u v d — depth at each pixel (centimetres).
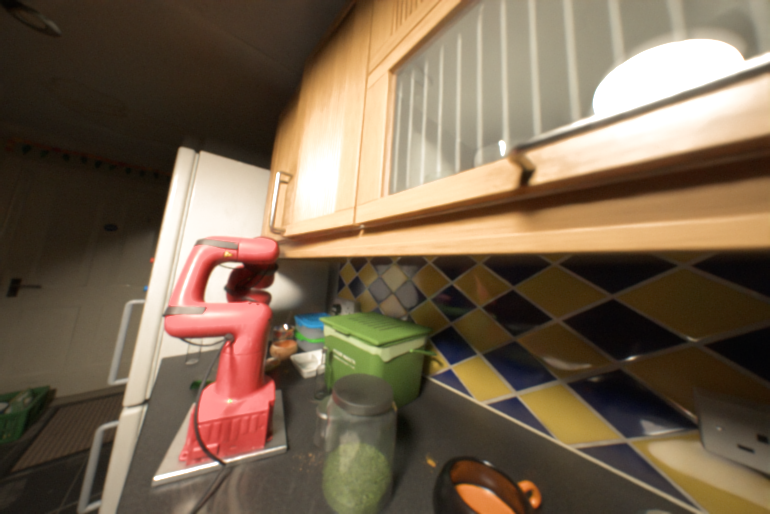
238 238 49.4
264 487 29.7
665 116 11.8
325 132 47.2
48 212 152.4
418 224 27.1
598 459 36.0
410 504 28.4
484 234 20.7
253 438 34.5
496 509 27.4
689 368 31.0
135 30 76.5
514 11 26.3
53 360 149.6
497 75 34.9
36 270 148.4
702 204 11.9
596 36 28.6
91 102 113.7
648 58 31.1
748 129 9.9
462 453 36.8
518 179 16.9
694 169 12.3
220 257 46.5
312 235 50.3
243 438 34.0
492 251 19.3
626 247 13.3
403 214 26.5
